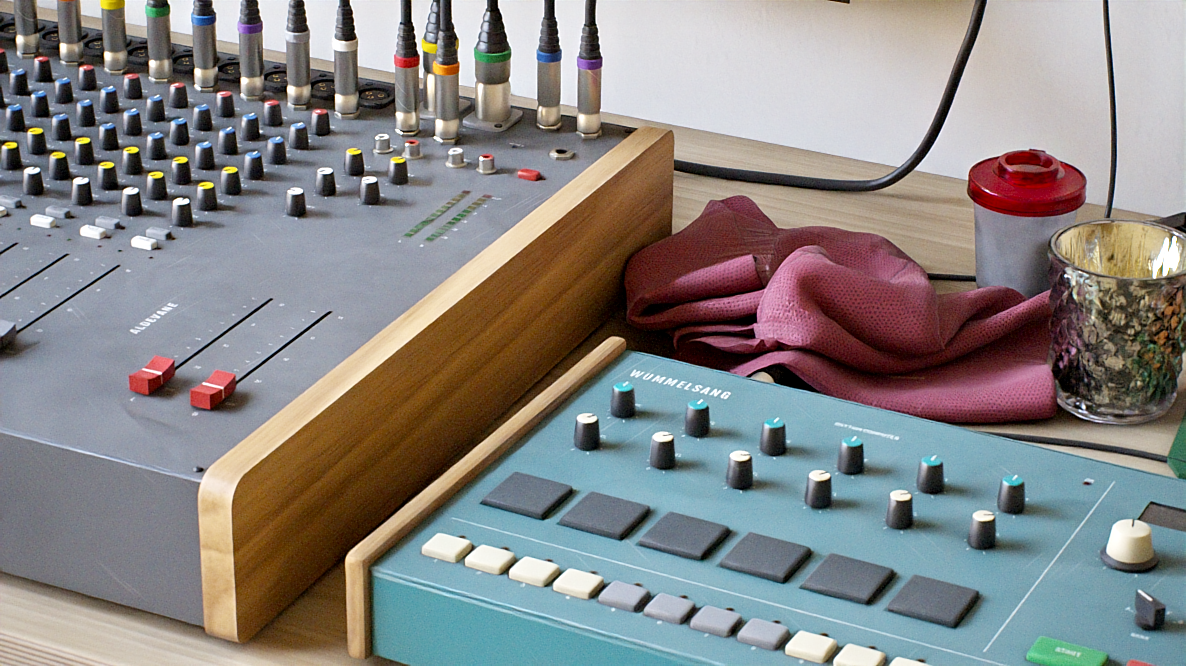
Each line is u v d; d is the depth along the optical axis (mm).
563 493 1311
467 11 1906
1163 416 1500
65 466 1288
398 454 1387
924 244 1690
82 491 1289
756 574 1253
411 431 1395
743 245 1609
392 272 1452
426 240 1487
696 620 1214
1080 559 1269
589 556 1267
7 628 1301
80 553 1304
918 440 1367
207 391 1315
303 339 1383
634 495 1316
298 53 1631
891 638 1209
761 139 1848
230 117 1635
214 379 1327
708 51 1841
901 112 1798
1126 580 1254
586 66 1594
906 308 1510
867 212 1731
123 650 1286
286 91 1672
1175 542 1284
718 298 1530
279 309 1412
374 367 1348
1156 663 1194
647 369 1430
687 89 1857
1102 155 1751
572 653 1224
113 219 1497
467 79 1926
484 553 1261
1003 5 1742
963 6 1754
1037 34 1740
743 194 1752
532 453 1351
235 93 1668
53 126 1599
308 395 1322
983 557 1270
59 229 1494
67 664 1288
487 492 1317
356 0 1941
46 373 1348
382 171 1568
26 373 1347
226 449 1284
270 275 1447
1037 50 1744
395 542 1275
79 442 1288
